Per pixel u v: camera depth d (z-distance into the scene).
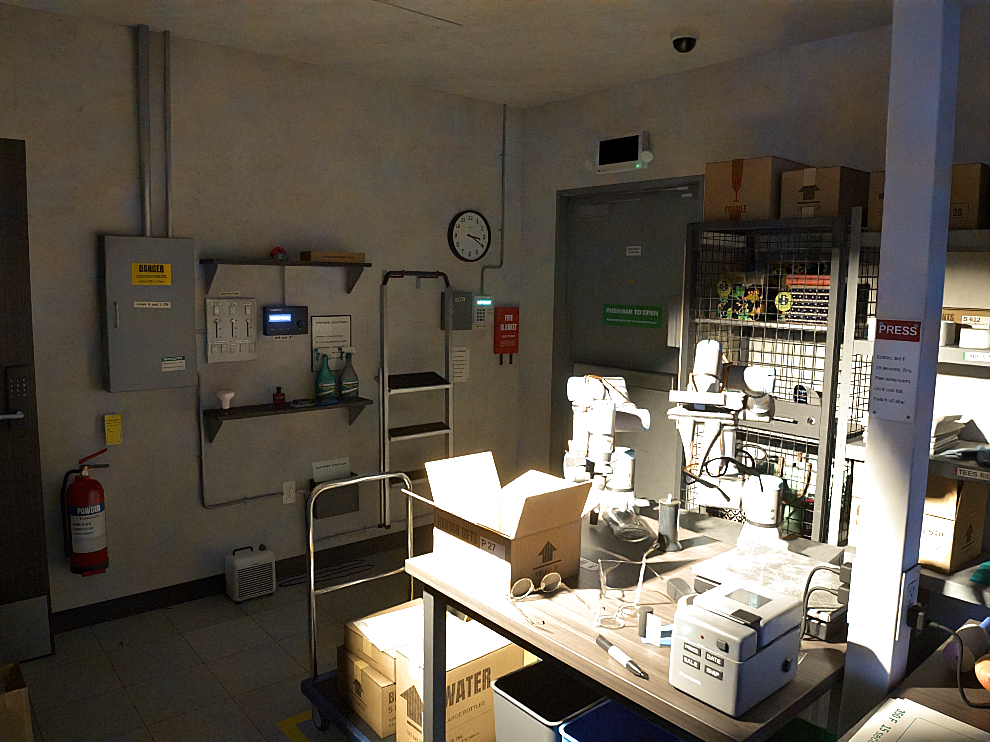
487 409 4.487
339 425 3.832
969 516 2.457
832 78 2.984
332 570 3.807
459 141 4.148
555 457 4.445
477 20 2.905
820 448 2.620
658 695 1.126
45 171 2.843
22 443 2.705
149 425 3.208
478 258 4.273
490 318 4.390
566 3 2.703
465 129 4.167
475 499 1.737
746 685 1.059
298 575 3.732
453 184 4.152
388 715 2.145
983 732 1.015
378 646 2.193
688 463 1.641
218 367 3.385
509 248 4.472
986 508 2.638
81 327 2.989
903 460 1.110
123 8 2.768
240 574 3.364
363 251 3.821
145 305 3.042
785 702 1.105
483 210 4.312
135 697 2.590
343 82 3.646
